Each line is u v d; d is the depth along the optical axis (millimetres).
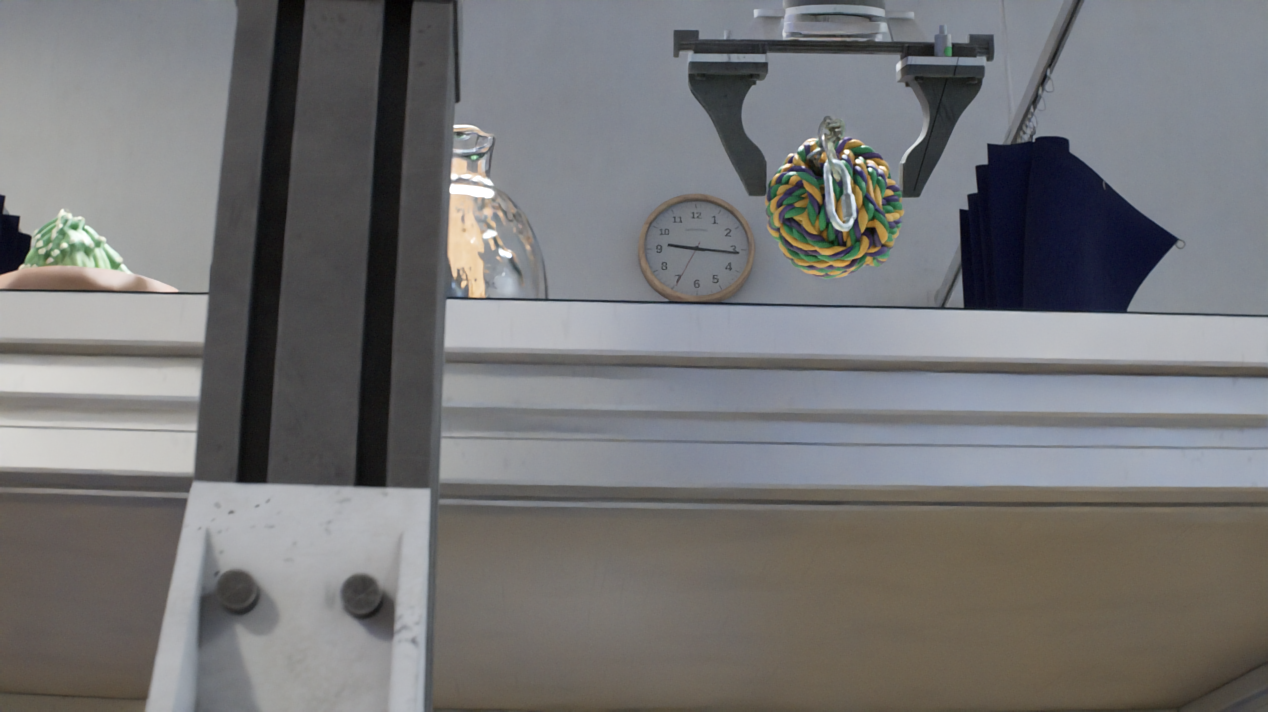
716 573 1016
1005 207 3612
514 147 4852
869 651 1232
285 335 466
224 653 429
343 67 495
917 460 688
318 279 472
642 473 681
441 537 943
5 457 670
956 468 687
